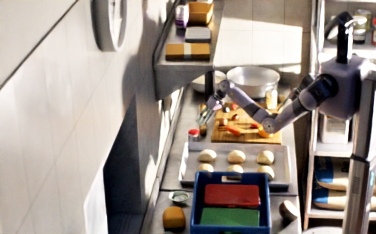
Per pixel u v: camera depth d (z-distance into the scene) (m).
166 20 3.551
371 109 3.282
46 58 1.565
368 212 3.633
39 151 1.549
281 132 3.865
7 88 1.328
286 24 4.290
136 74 2.735
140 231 2.994
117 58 2.355
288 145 3.726
